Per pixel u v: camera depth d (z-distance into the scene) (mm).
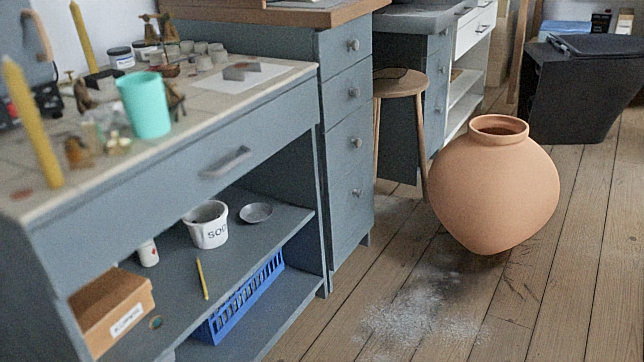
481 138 1450
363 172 1541
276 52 1223
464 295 1525
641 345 1311
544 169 1435
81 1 1209
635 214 1843
